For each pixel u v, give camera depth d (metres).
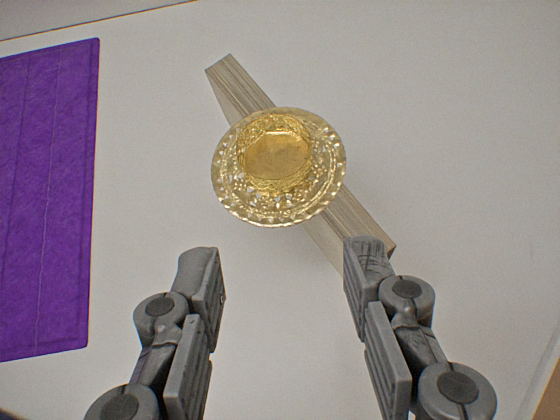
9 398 0.321
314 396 0.294
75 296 0.344
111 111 0.420
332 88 0.396
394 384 0.090
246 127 0.239
